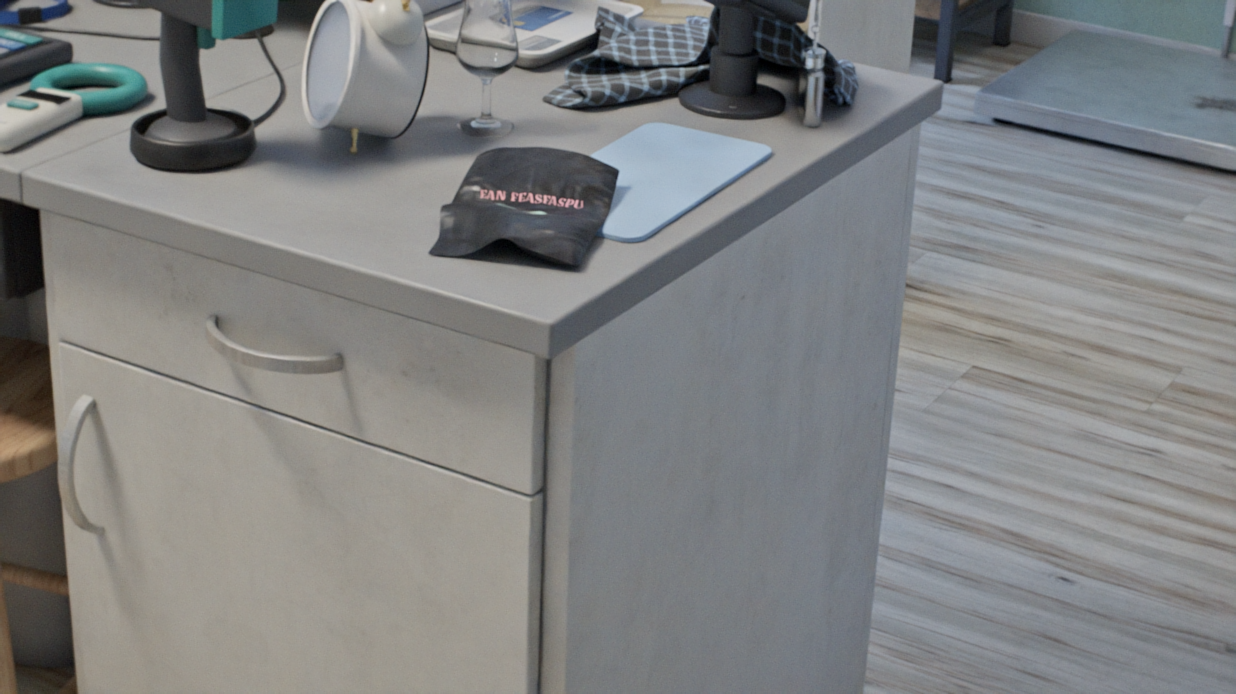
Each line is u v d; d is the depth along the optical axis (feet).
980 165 13.517
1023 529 9.343
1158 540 9.299
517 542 5.552
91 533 6.412
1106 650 8.486
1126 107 14.046
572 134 6.367
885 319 7.082
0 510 7.729
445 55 7.012
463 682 5.824
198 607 6.276
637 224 5.701
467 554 5.656
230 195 5.814
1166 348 11.123
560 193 5.788
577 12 7.458
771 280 6.217
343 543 5.877
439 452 5.584
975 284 11.783
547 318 5.172
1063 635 8.576
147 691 6.531
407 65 6.041
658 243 5.628
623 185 5.958
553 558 5.574
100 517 6.366
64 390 6.255
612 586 5.808
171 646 6.400
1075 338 11.189
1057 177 13.381
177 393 6.013
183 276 5.845
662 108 6.616
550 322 5.156
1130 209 12.931
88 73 6.555
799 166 6.200
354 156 6.125
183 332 5.918
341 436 5.750
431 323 5.341
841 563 7.288
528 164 5.864
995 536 9.278
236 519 6.064
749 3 6.407
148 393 6.074
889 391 7.280
